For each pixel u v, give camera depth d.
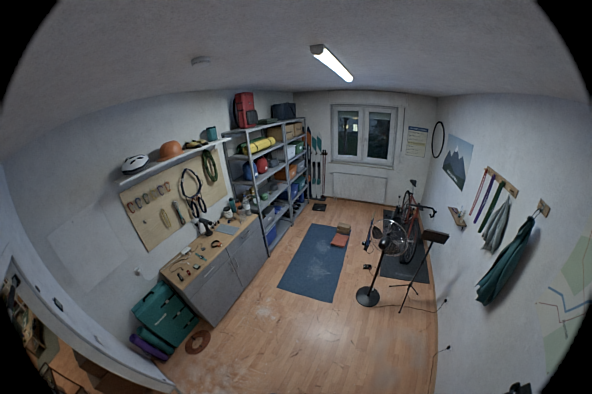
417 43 0.524
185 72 0.843
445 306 1.421
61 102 0.263
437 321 1.449
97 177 0.845
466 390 0.404
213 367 1.277
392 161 3.502
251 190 2.621
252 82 1.771
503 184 0.830
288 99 3.442
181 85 1.141
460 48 0.401
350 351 1.443
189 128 1.625
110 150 0.917
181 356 1.312
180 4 0.220
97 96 0.509
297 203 3.948
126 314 1.029
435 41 0.440
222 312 1.793
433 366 1.017
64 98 0.260
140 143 1.166
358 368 1.255
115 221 1.031
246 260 2.174
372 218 2.512
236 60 0.874
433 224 2.516
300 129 3.308
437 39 0.415
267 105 2.832
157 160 1.270
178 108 1.438
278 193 2.796
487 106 0.979
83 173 0.722
